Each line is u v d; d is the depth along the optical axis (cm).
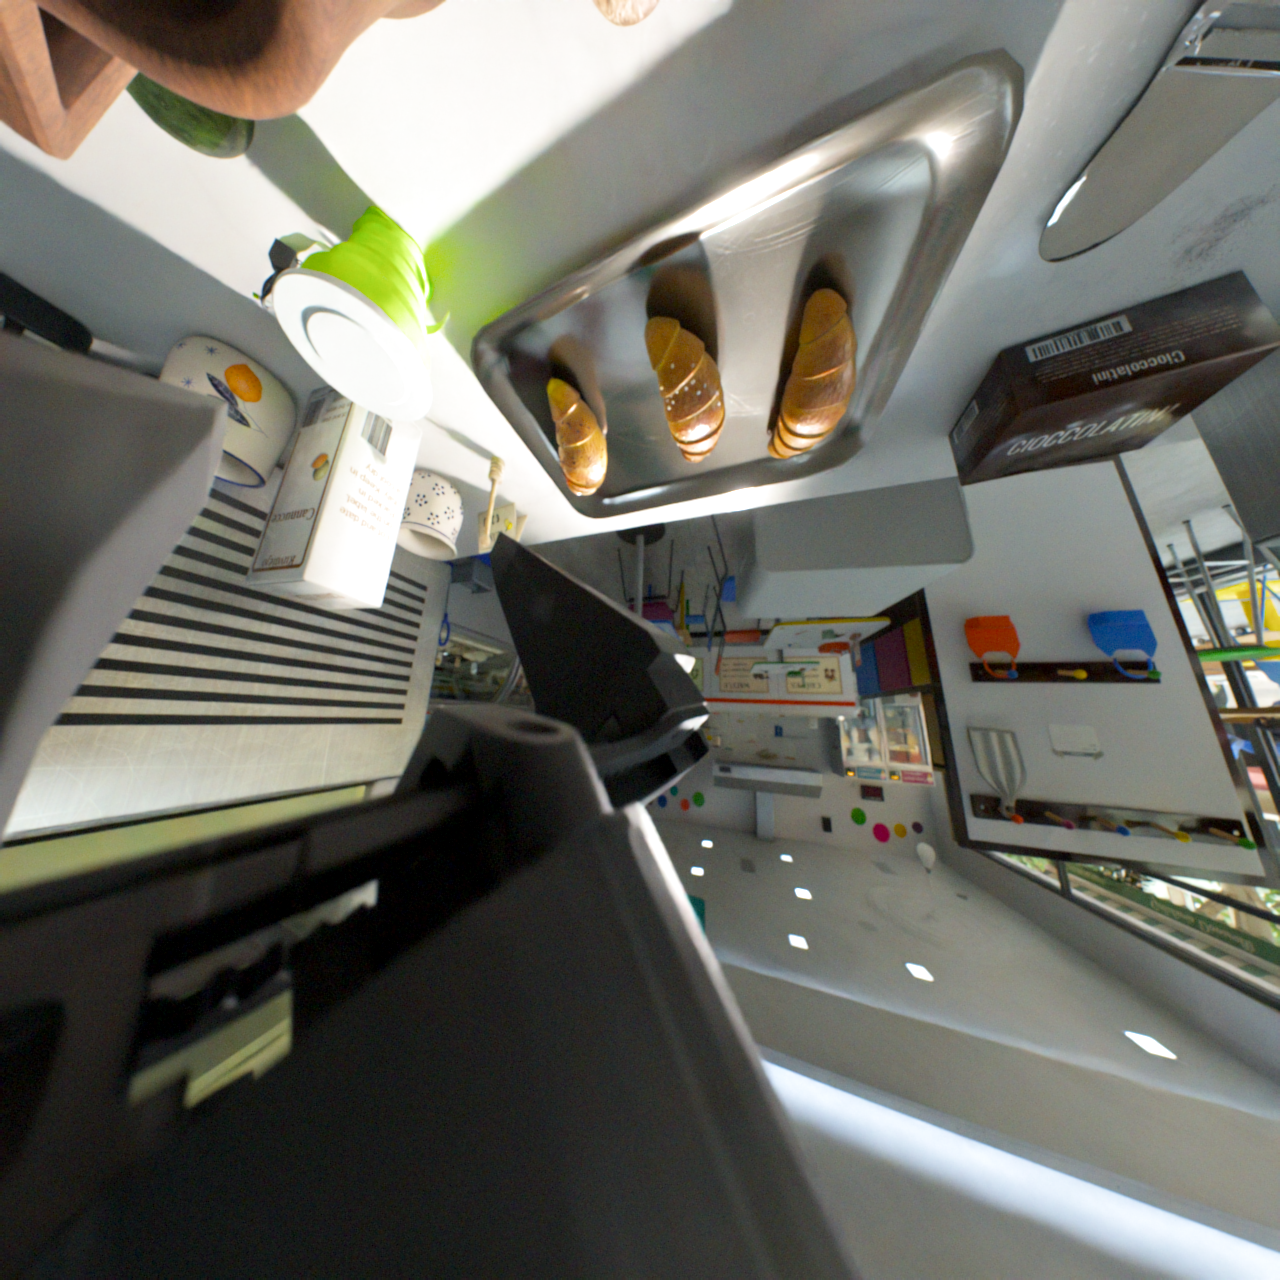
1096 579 119.0
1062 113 14.3
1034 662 119.6
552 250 20.6
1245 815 93.2
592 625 8.4
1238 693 192.4
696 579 302.4
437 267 21.6
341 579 26.8
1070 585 121.6
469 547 61.9
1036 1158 142.2
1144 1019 217.9
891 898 376.3
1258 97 13.1
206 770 30.8
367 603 29.5
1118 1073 182.0
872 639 270.0
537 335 25.3
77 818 23.9
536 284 22.4
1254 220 16.5
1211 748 98.8
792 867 454.5
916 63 13.5
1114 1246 123.1
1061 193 16.5
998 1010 225.8
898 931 315.8
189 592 30.1
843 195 17.2
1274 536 21.3
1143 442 23.9
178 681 29.3
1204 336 18.6
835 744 541.1
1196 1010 209.7
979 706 124.0
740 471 38.0
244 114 6.0
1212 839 93.7
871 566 69.6
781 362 26.1
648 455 36.9
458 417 33.5
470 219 19.3
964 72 12.6
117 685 26.0
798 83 14.3
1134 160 15.1
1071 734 112.1
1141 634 108.8
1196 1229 126.9
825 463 34.7
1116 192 16.1
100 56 7.1
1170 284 19.4
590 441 30.5
